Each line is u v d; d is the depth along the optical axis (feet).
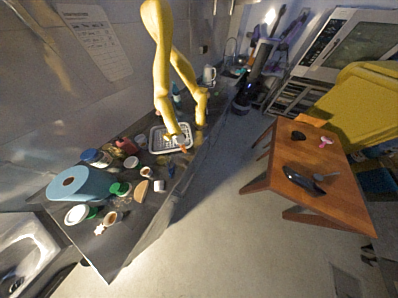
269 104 7.481
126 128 2.810
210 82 4.917
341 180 2.684
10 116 1.327
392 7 4.274
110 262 1.460
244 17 5.665
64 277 1.800
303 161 2.986
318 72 5.078
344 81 3.910
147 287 3.030
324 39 4.312
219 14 4.412
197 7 3.227
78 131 1.974
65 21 1.380
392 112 3.073
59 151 1.859
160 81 1.313
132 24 2.014
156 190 1.895
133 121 2.924
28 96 1.379
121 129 2.712
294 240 3.783
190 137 2.591
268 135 6.939
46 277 1.563
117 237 1.617
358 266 3.453
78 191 1.442
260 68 5.449
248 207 4.359
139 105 2.880
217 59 6.134
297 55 5.835
